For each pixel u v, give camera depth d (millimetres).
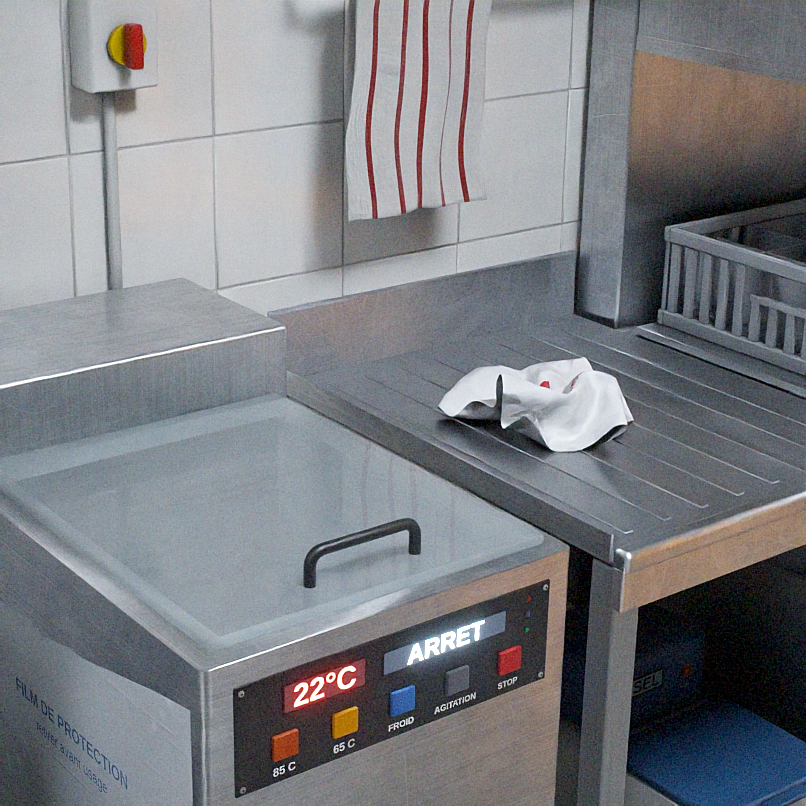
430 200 2278
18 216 2040
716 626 2528
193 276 2216
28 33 1979
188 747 1475
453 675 1607
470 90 2270
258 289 2285
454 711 1629
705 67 2523
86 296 2092
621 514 1932
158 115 2114
